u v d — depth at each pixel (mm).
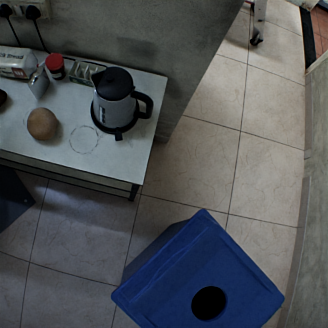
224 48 2118
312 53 2277
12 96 961
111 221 1708
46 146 940
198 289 906
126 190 1298
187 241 940
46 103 974
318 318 1312
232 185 1871
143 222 1734
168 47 898
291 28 2313
